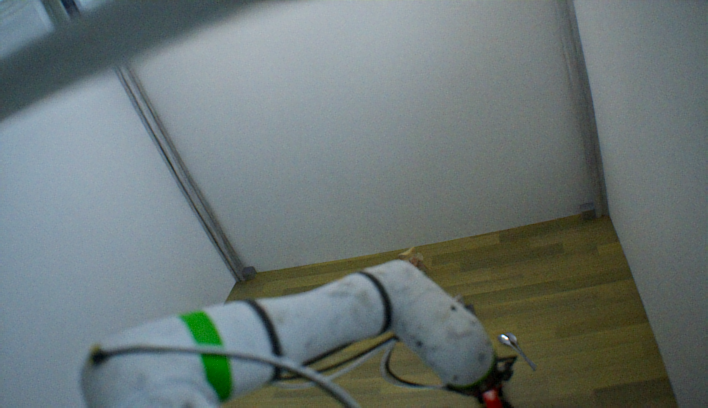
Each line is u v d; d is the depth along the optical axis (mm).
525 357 1048
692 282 617
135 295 1306
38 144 1119
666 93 575
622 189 1062
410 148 1423
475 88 1303
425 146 1412
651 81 630
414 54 1288
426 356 693
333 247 1653
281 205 1606
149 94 1491
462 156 1406
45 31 258
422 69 1304
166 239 1485
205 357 534
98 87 1352
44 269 1055
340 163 1488
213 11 236
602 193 1338
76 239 1166
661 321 871
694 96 477
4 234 980
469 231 1526
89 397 455
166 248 1475
